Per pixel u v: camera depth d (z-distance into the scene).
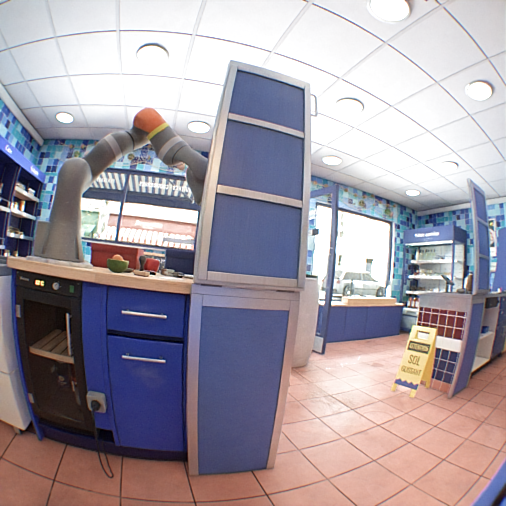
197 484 0.766
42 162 2.723
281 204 0.970
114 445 0.799
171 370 0.906
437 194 3.873
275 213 0.962
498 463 0.491
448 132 2.034
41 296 0.742
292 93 1.034
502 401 1.112
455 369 1.614
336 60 1.541
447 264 4.178
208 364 0.890
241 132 0.938
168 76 1.867
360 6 0.928
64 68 1.392
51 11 0.660
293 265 0.972
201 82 1.993
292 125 1.017
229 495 0.722
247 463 0.917
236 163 0.924
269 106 0.988
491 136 1.723
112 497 0.518
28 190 2.375
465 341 1.533
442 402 1.465
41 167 2.721
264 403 0.955
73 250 0.880
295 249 0.979
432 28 0.871
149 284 0.869
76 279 0.774
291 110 1.023
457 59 1.033
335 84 1.852
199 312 0.885
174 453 0.920
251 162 0.943
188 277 1.135
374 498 0.639
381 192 4.433
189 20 1.196
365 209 4.513
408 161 2.996
